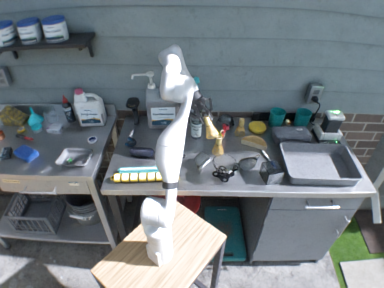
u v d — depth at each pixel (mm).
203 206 2184
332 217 1429
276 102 1624
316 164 1366
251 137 1485
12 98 1619
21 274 1724
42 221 1658
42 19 1208
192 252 1081
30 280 1698
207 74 1508
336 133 1454
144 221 860
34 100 1628
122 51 1425
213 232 1148
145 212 852
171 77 834
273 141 1505
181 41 1391
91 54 1404
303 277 1757
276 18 1309
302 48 1406
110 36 1379
